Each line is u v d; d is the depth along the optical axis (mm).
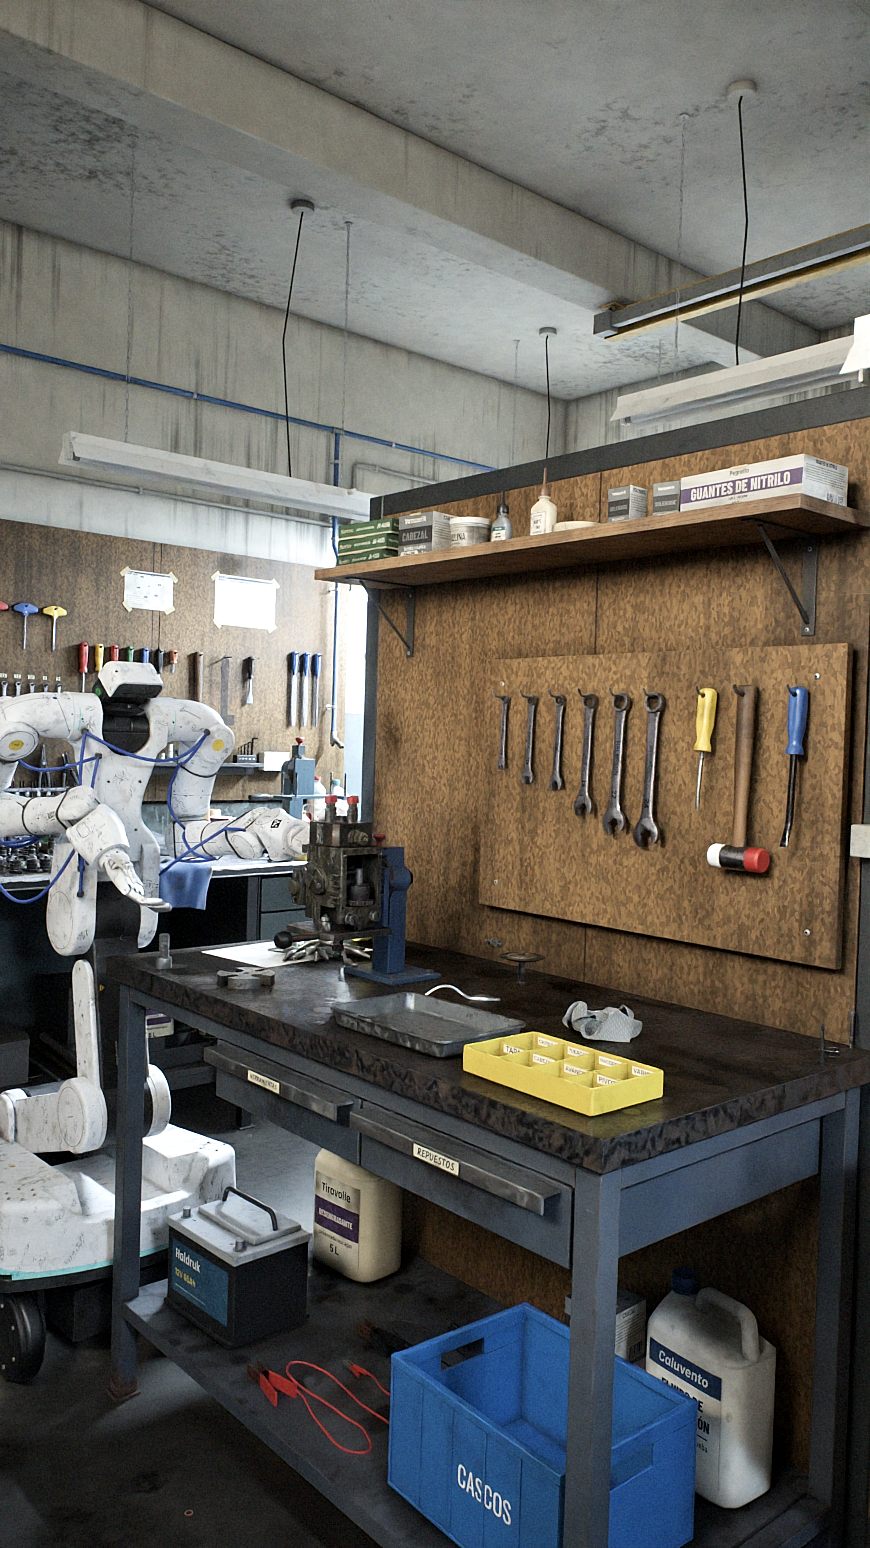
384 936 2162
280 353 5018
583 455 2199
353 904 2033
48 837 4220
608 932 2139
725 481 1764
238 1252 2120
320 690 5183
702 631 1986
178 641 4706
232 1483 2034
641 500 1957
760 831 1851
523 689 2259
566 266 3991
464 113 3403
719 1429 1702
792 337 4932
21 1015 4366
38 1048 4010
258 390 4952
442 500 2507
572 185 3821
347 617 5268
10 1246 2287
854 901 1768
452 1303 2303
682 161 3642
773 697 1836
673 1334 1775
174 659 4667
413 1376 1691
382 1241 2389
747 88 3189
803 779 1794
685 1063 1640
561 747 2181
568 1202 1379
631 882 2050
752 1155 1625
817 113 3345
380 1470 1770
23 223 4237
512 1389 1892
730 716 1896
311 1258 2482
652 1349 1811
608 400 6002
